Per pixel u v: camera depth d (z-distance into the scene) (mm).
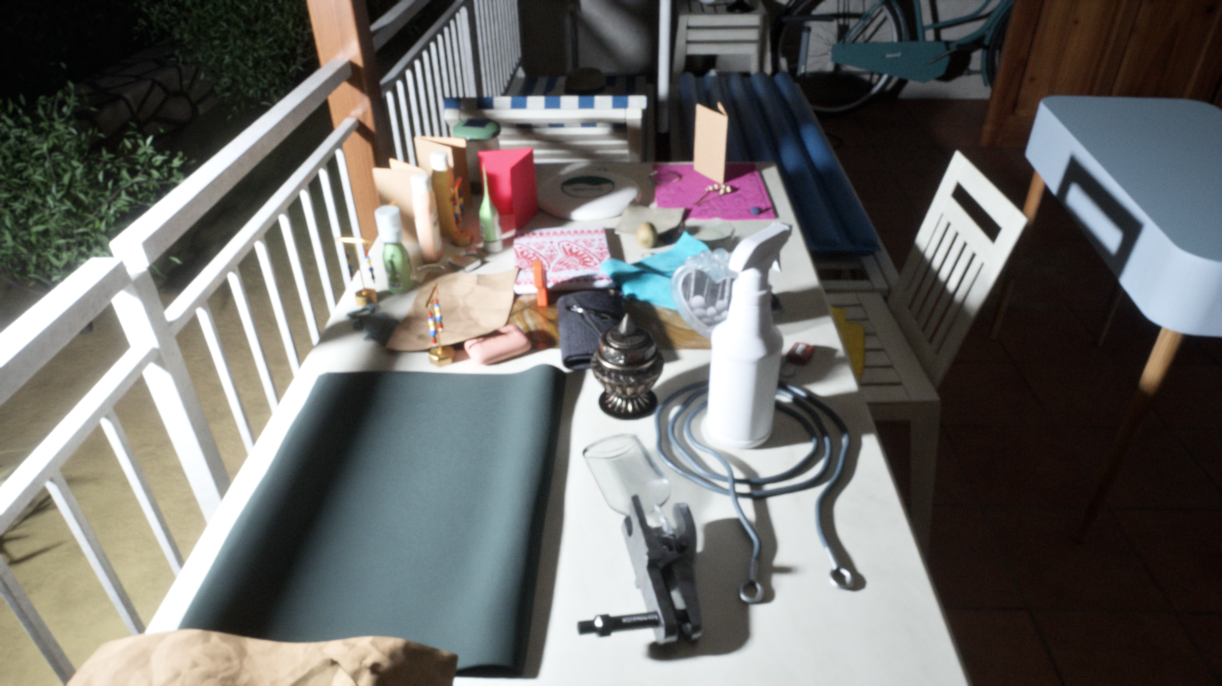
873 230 2289
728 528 947
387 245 1368
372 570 897
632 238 1571
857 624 835
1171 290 1462
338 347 1276
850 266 2307
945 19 4266
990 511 1930
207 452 1240
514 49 4189
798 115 3107
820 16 3750
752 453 1053
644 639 824
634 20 4334
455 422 1107
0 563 858
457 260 1481
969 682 781
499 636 806
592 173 1775
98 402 1005
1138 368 2392
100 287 990
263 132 1420
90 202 2482
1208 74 3640
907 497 1973
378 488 1003
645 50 4420
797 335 1280
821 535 925
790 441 1072
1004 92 3723
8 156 2312
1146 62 3624
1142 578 1759
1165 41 3570
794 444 1067
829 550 905
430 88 2580
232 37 3766
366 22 1843
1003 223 1475
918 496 1698
